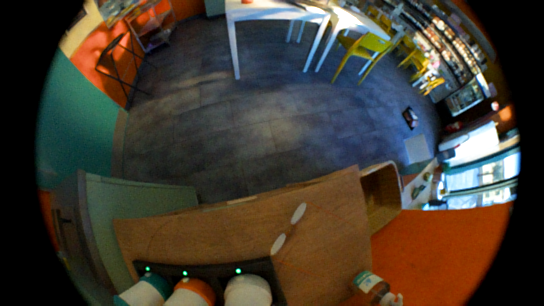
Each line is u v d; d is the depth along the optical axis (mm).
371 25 813
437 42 1111
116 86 749
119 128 846
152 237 190
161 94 1133
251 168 1070
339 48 1679
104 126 613
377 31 791
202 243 210
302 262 223
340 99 1363
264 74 1321
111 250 120
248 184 1037
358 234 249
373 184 677
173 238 201
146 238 185
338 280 214
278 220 242
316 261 226
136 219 192
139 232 184
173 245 197
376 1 2073
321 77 1413
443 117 1885
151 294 92
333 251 235
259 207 244
